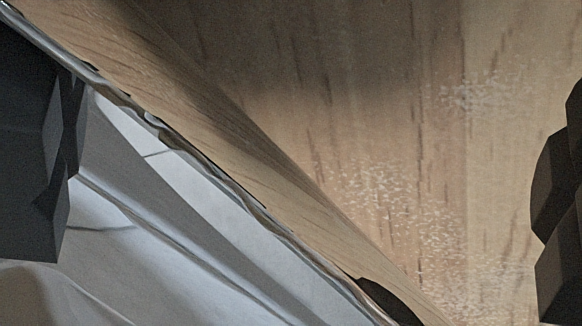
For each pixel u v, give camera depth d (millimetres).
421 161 144
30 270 137
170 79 78
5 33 82
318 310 121
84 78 72
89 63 72
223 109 82
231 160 77
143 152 119
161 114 74
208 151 75
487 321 177
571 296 90
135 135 118
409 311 84
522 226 153
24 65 81
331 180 151
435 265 165
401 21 123
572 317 93
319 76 133
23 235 88
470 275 166
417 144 141
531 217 100
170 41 87
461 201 150
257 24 127
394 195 151
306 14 124
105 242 132
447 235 158
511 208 150
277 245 117
